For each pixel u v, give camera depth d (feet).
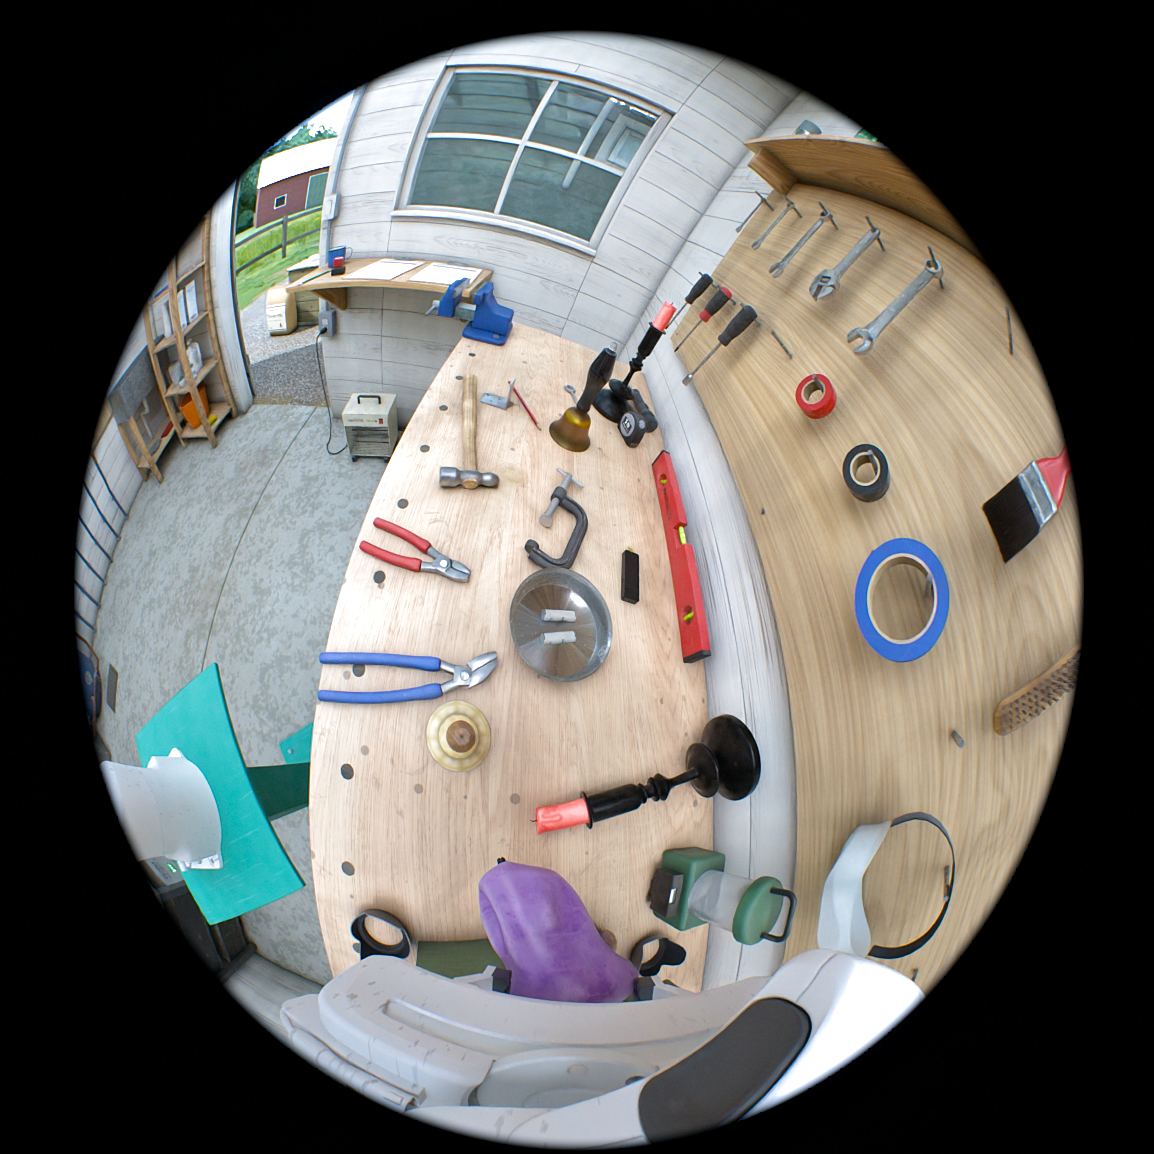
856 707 0.786
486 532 1.498
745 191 1.203
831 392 0.855
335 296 2.212
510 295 3.145
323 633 3.213
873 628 0.670
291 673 2.803
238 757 0.664
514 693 1.257
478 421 1.774
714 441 1.915
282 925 1.121
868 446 0.719
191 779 0.382
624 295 3.173
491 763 1.104
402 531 1.266
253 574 2.870
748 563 1.546
